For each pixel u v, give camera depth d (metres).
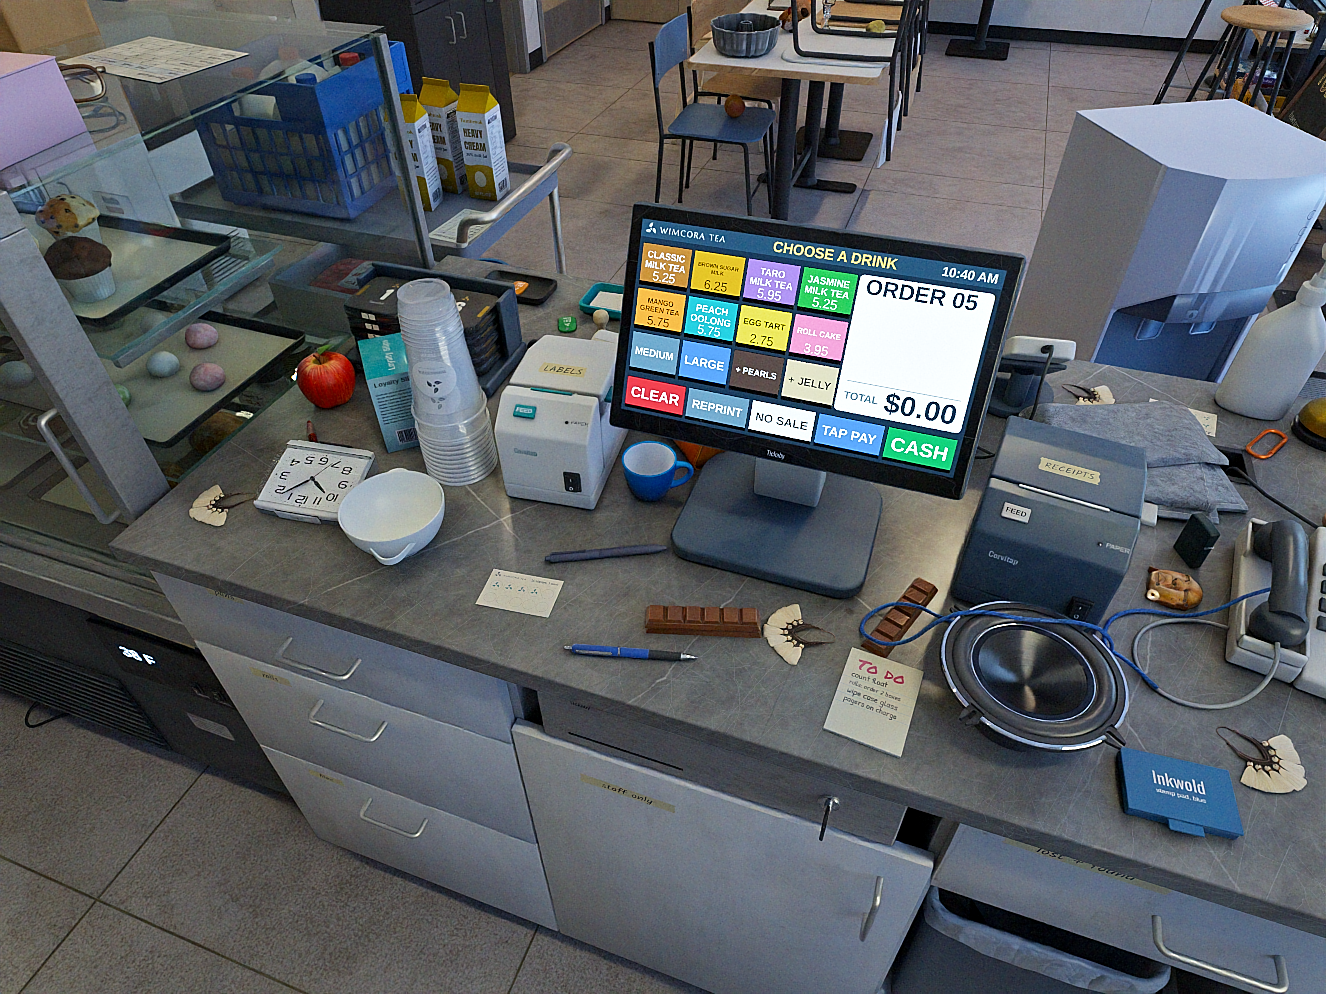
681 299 0.838
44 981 1.481
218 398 1.246
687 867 1.081
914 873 0.892
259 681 1.172
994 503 0.849
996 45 5.715
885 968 1.119
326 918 1.552
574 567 0.970
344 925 1.543
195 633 1.140
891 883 0.924
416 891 1.586
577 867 1.212
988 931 1.035
